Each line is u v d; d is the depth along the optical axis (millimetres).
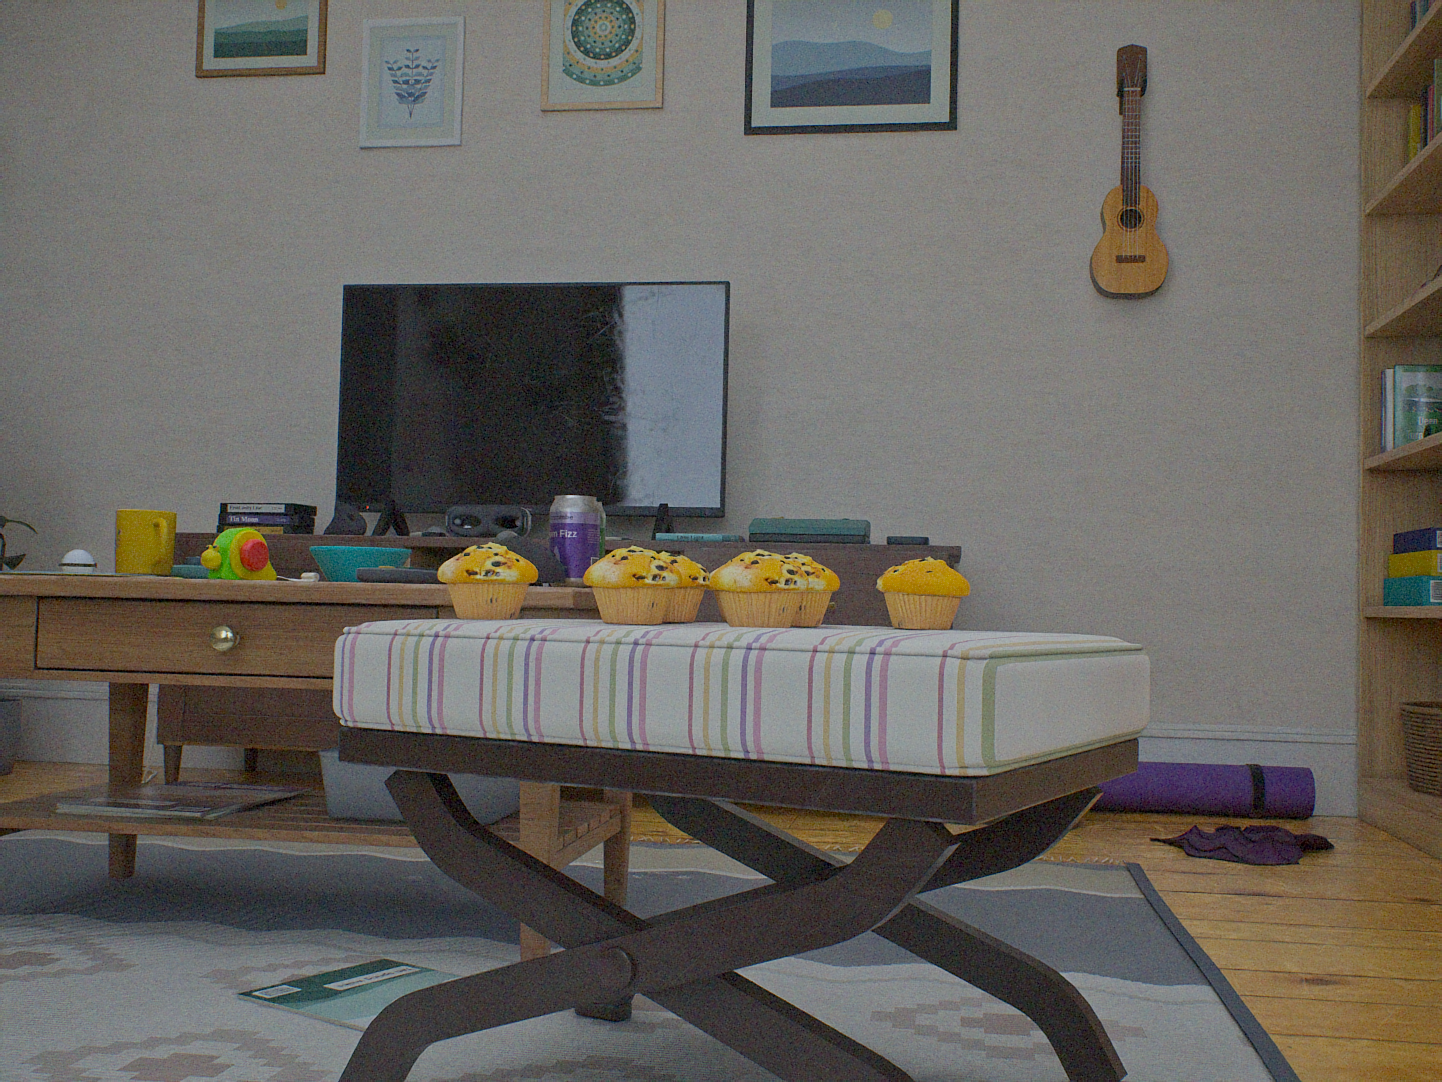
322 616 1743
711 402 3292
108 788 2116
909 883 991
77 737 3720
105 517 3755
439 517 3626
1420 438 3130
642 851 2557
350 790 1861
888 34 3510
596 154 3612
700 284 3309
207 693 3208
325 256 3702
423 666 1179
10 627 1801
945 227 3479
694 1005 1095
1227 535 3352
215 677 1759
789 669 1020
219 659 1759
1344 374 3331
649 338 3319
